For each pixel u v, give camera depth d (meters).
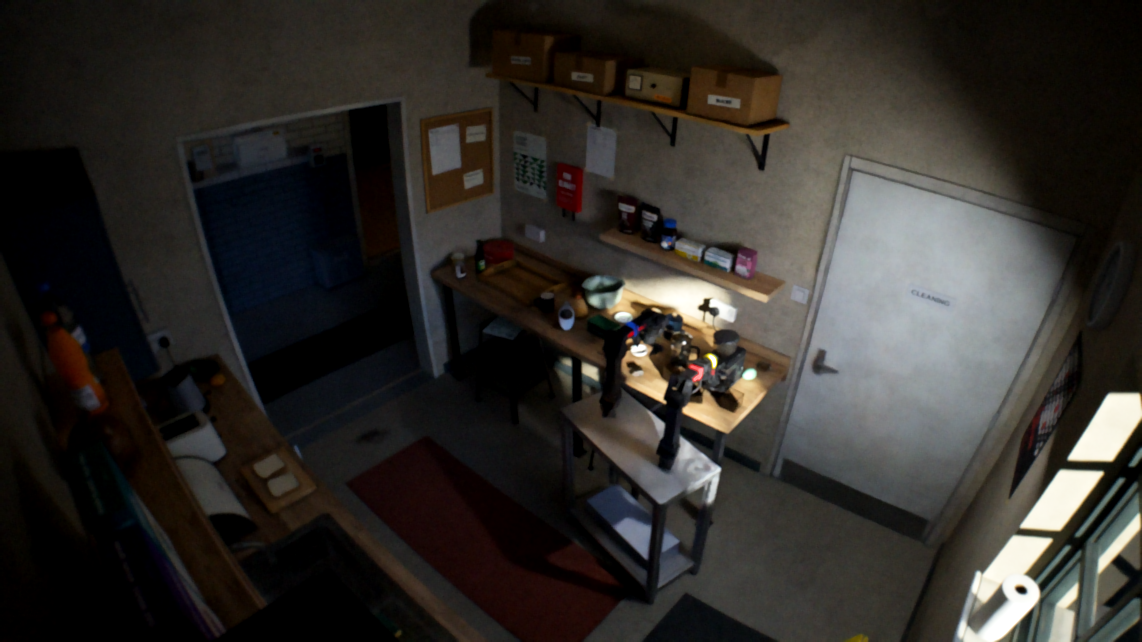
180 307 2.125
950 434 2.624
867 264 2.562
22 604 0.318
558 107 3.200
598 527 2.690
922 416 2.673
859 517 3.100
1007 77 1.983
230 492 1.607
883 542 2.936
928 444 2.706
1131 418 1.221
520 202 3.656
